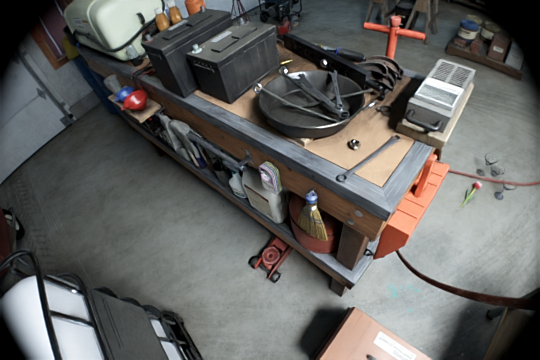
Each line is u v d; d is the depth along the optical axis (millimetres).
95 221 2334
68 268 2084
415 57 3028
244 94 950
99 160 2843
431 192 869
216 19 911
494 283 1498
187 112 1068
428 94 660
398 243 866
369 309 1569
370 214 666
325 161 707
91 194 2550
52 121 3216
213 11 966
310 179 754
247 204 1466
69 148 3110
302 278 1750
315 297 1667
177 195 2348
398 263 1698
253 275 1816
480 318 1405
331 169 689
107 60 1412
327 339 1376
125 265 2019
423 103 644
